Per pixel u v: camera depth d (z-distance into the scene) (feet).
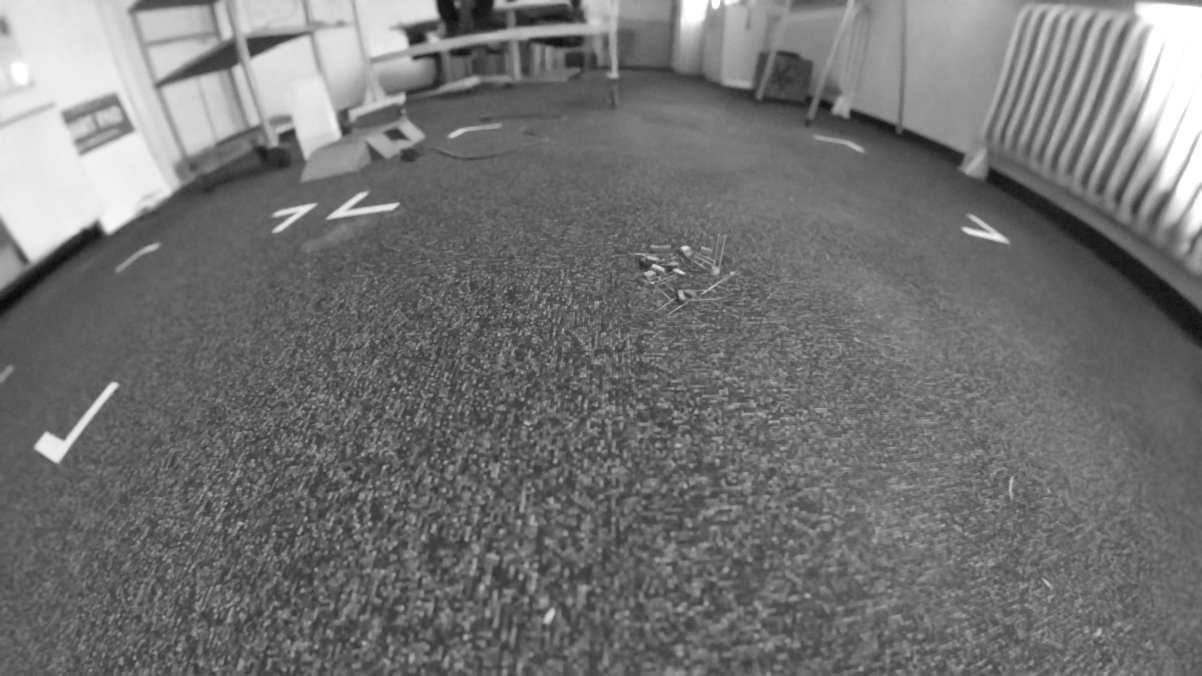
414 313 1.028
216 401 0.770
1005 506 0.507
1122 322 0.988
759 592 0.486
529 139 2.756
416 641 0.435
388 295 1.107
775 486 0.619
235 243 1.677
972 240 1.523
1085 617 0.291
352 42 10.219
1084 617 0.292
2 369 0.877
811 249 1.292
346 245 1.431
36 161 1.744
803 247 1.302
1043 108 1.924
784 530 0.557
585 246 1.289
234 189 3.110
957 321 0.969
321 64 3.608
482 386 0.816
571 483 0.643
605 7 16.773
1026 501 0.502
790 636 0.430
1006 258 1.396
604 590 0.505
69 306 1.450
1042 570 0.390
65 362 0.913
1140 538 0.334
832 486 0.607
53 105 1.732
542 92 6.466
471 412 0.762
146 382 0.819
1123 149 1.185
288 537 0.531
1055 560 0.393
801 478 0.626
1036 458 0.569
